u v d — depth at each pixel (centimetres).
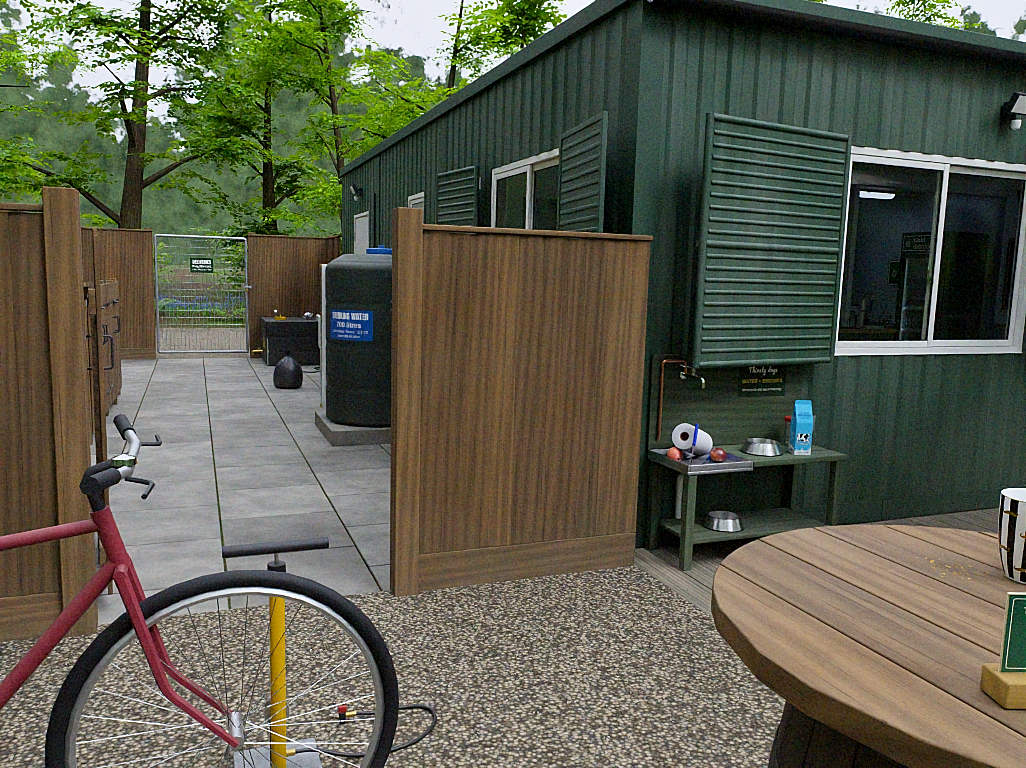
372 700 252.5
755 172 377.6
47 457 282.2
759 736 238.5
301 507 454.9
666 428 398.8
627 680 269.5
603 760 224.5
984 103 449.2
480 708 249.6
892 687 84.8
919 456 466.1
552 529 359.6
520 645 291.9
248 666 271.8
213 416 724.2
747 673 276.7
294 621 307.5
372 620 310.4
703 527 392.7
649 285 385.2
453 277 327.6
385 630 302.0
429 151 695.6
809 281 404.7
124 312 1131.1
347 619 176.2
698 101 382.4
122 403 779.0
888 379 449.3
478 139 577.0
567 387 353.3
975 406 479.0
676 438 382.7
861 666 89.3
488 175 562.6
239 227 2792.6
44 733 229.8
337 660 277.7
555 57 454.7
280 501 465.5
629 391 365.1
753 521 404.9
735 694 262.4
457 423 336.6
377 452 598.7
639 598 339.0
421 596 334.7
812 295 407.1
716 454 383.6
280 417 732.2
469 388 336.9
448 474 338.5
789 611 103.7
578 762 223.2
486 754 225.7
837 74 408.7
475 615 317.5
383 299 616.8
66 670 265.7
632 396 365.8
